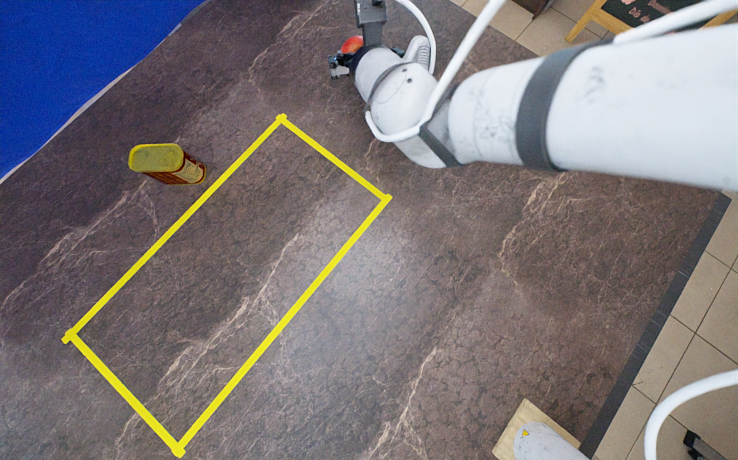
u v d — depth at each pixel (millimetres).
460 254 550
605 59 127
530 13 1570
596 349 515
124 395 494
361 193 576
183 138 599
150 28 617
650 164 120
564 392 499
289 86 628
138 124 606
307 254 549
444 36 658
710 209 572
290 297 531
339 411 491
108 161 587
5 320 520
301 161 590
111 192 573
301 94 624
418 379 502
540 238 558
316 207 569
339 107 617
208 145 596
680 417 1146
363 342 515
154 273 539
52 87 556
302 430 484
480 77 186
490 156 195
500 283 539
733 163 98
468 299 532
